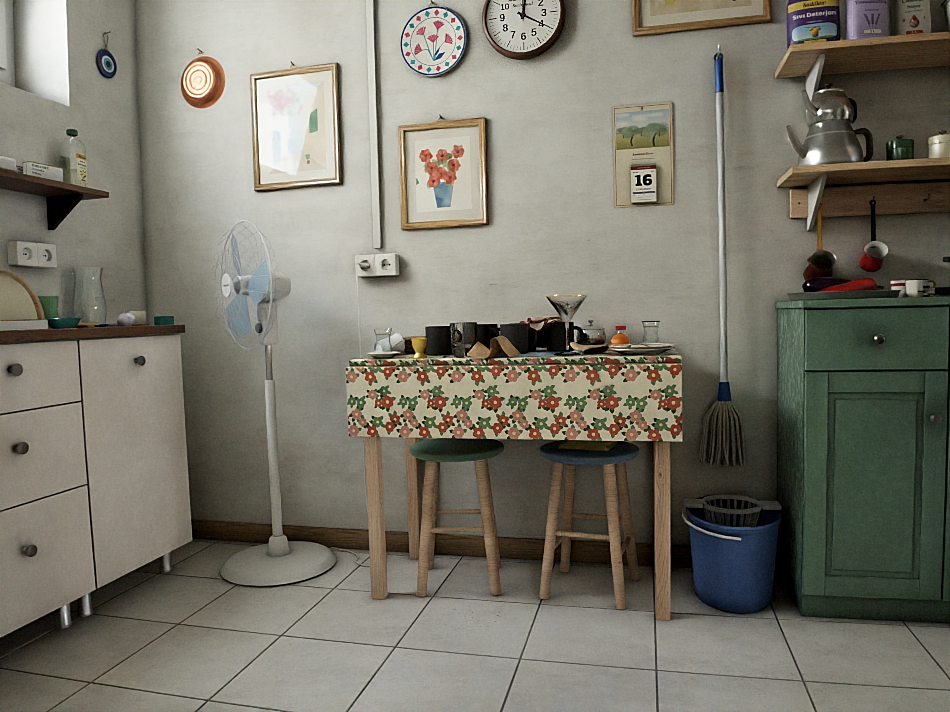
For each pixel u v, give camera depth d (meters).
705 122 2.170
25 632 1.887
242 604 2.071
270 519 2.640
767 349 2.174
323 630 1.887
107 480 1.995
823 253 2.053
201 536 2.711
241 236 2.586
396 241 2.442
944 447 1.717
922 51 1.878
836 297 1.835
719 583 1.923
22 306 1.849
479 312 2.388
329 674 1.648
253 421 2.628
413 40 2.366
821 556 1.807
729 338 2.199
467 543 2.448
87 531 1.916
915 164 1.826
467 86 2.343
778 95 2.113
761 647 1.713
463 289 2.396
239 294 2.279
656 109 2.198
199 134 2.600
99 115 2.459
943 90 2.002
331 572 2.325
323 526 2.589
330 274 2.511
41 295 2.213
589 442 2.116
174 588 2.205
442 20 2.336
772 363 2.174
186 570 2.366
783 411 2.074
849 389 1.763
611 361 1.850
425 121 2.387
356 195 2.466
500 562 2.333
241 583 2.218
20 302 1.847
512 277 2.352
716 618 1.889
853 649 1.678
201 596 2.136
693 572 2.056
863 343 1.747
